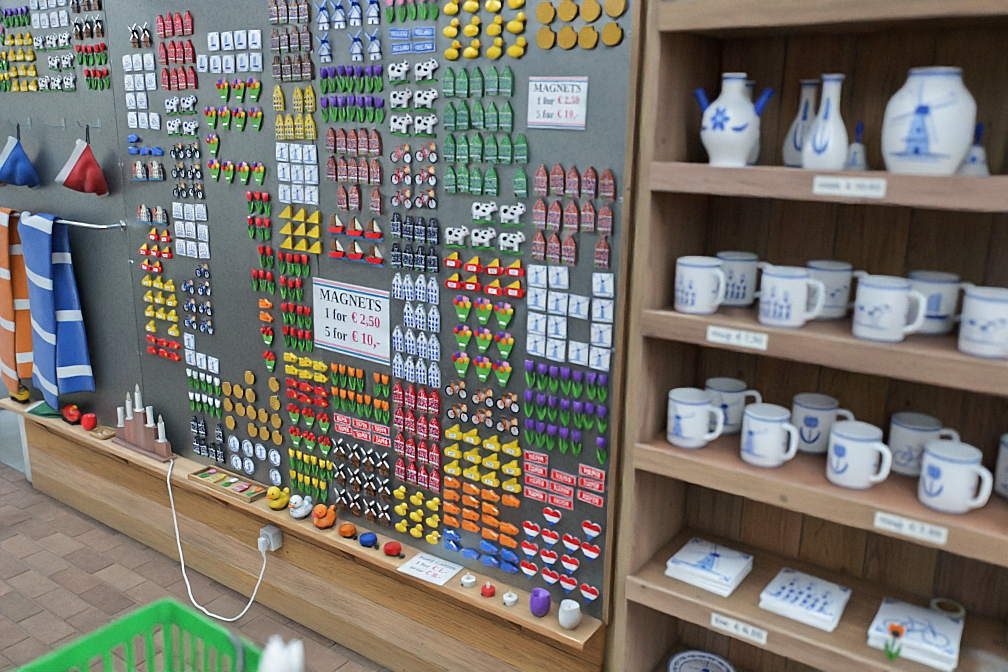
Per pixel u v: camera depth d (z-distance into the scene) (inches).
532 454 80.98
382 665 100.74
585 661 82.17
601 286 72.68
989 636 57.27
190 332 110.69
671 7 52.48
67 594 114.97
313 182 90.99
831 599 60.02
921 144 47.43
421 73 79.30
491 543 86.46
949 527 49.06
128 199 112.91
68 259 122.25
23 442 148.48
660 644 72.27
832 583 62.13
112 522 133.30
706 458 59.32
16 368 134.45
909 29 54.51
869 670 53.63
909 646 54.68
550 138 72.98
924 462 52.24
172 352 114.13
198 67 98.40
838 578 64.37
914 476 56.47
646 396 61.13
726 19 50.66
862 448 53.73
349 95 85.72
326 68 86.84
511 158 75.59
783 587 61.50
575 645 77.59
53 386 127.62
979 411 57.37
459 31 76.28
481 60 75.52
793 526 66.88
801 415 60.26
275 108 92.00
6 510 139.21
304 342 97.46
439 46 77.91
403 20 79.50
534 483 81.56
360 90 84.38
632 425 60.70
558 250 74.38
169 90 102.92
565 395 77.53
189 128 101.49
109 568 121.74
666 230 59.46
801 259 62.30
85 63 111.91
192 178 103.78
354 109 85.47
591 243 72.70
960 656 55.05
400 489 92.22
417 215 83.63
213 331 107.65
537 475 81.37
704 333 55.58
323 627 106.12
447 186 80.22
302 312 96.43
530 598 80.95
